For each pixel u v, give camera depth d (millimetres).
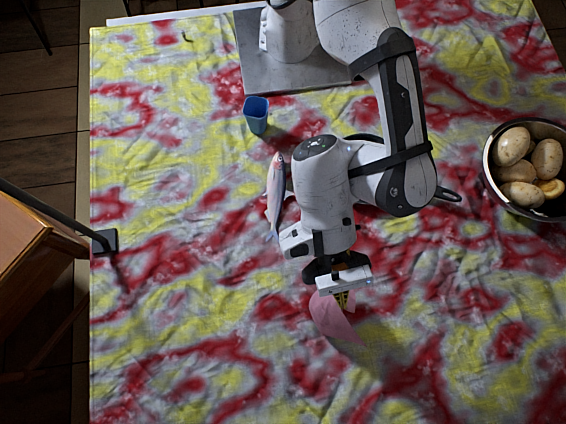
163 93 1096
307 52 1105
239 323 896
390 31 477
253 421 831
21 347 1738
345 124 1067
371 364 869
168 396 846
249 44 1132
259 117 1056
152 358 871
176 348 878
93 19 2338
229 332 890
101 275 930
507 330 894
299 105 1086
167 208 986
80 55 2252
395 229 971
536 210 972
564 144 958
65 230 1740
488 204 993
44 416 1649
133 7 2369
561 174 979
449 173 1021
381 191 535
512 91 1104
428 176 527
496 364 870
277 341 884
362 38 484
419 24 1180
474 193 1003
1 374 1413
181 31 1122
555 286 927
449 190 950
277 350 878
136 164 1025
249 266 939
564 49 2281
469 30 1173
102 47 1147
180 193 999
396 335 889
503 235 967
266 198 996
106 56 1136
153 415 834
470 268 940
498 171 972
